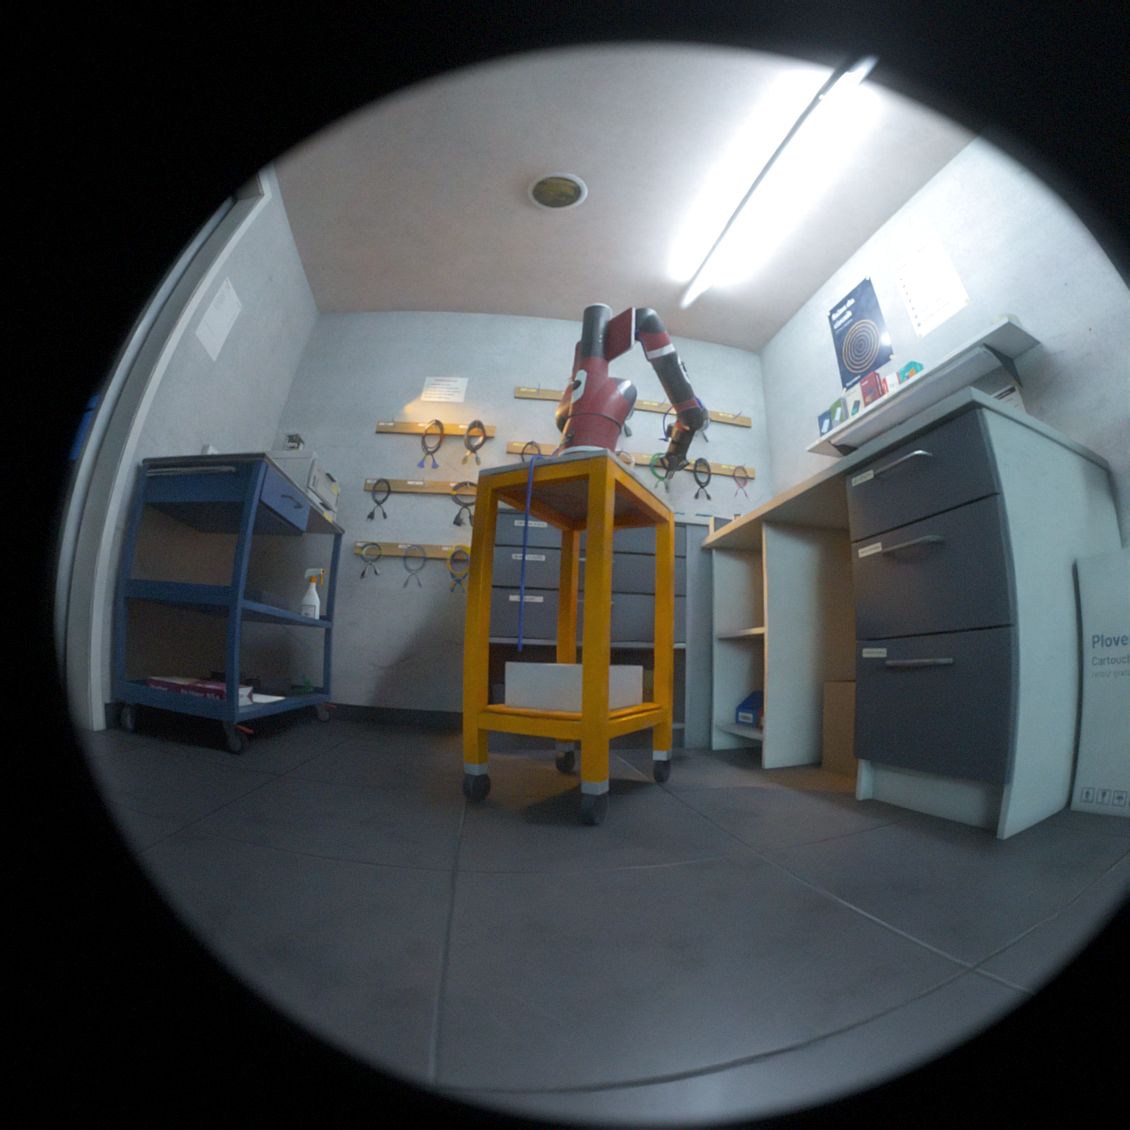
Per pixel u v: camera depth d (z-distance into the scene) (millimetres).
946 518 804
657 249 1918
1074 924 290
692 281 2149
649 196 1573
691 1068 222
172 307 928
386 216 1514
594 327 1283
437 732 1899
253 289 1346
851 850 687
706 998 325
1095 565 669
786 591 1502
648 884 605
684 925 480
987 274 1135
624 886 597
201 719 1314
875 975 325
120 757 644
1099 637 651
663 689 1279
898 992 286
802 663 1480
